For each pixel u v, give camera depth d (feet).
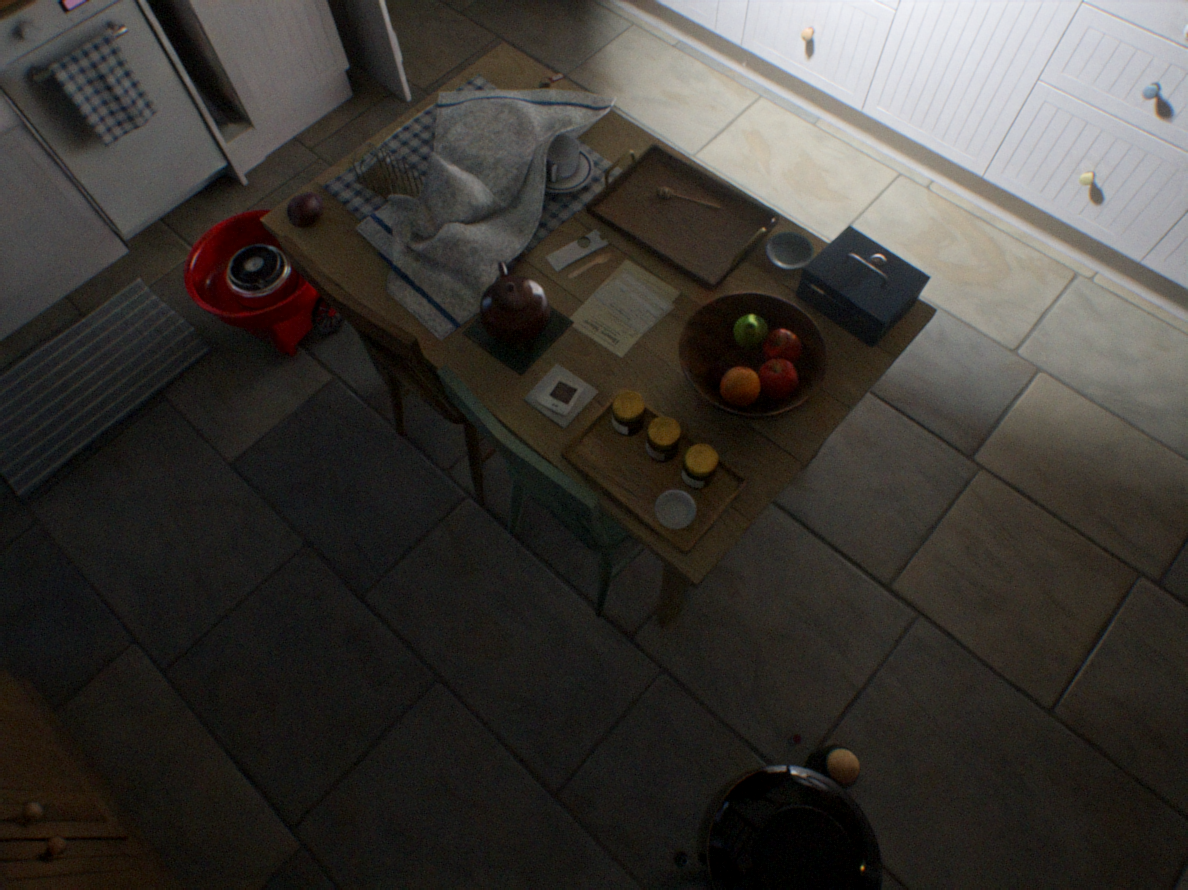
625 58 10.234
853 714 6.578
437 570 7.252
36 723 6.309
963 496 7.405
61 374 8.318
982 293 8.416
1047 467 7.504
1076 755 6.384
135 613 7.166
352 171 6.088
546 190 5.864
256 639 7.024
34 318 8.686
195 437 7.956
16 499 7.716
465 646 6.935
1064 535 7.203
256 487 7.689
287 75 9.017
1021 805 6.236
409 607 7.107
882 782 6.342
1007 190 8.369
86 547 7.467
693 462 4.609
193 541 7.458
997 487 7.432
